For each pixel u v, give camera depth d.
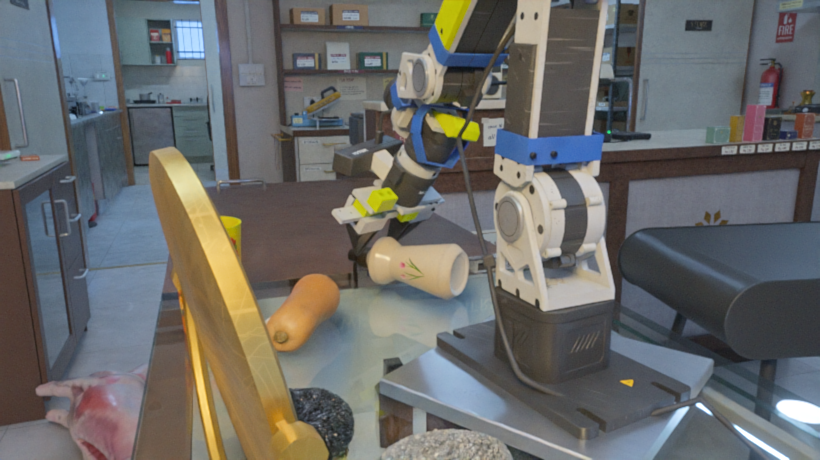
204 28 7.220
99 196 5.626
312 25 3.839
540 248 0.522
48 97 3.416
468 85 0.685
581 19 0.504
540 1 0.489
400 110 0.774
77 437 1.901
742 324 1.268
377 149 0.807
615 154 2.115
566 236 0.524
